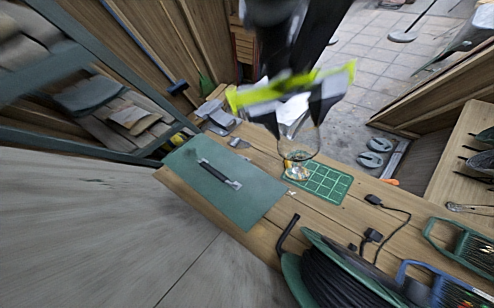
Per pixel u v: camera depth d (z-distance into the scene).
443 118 1.106
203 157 0.364
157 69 1.128
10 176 0.214
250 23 0.132
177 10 0.972
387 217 0.406
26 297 0.118
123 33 0.856
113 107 0.686
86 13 0.714
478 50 0.758
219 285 0.235
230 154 0.362
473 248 0.359
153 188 0.441
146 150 0.583
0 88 0.246
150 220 0.293
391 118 1.343
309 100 0.180
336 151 1.409
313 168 0.487
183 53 1.194
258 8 0.094
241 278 0.278
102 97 0.716
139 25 0.884
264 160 0.521
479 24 1.457
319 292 0.210
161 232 0.277
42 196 0.212
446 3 2.575
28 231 0.162
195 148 0.379
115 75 0.961
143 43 0.919
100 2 0.722
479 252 0.320
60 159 0.321
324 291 0.203
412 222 0.395
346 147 1.420
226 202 0.308
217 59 1.490
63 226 0.188
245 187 0.319
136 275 0.180
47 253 0.152
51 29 0.267
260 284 0.292
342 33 2.402
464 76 0.841
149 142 0.568
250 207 0.299
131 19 0.842
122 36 0.861
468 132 0.746
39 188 0.222
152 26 0.932
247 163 0.346
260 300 0.252
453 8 2.392
